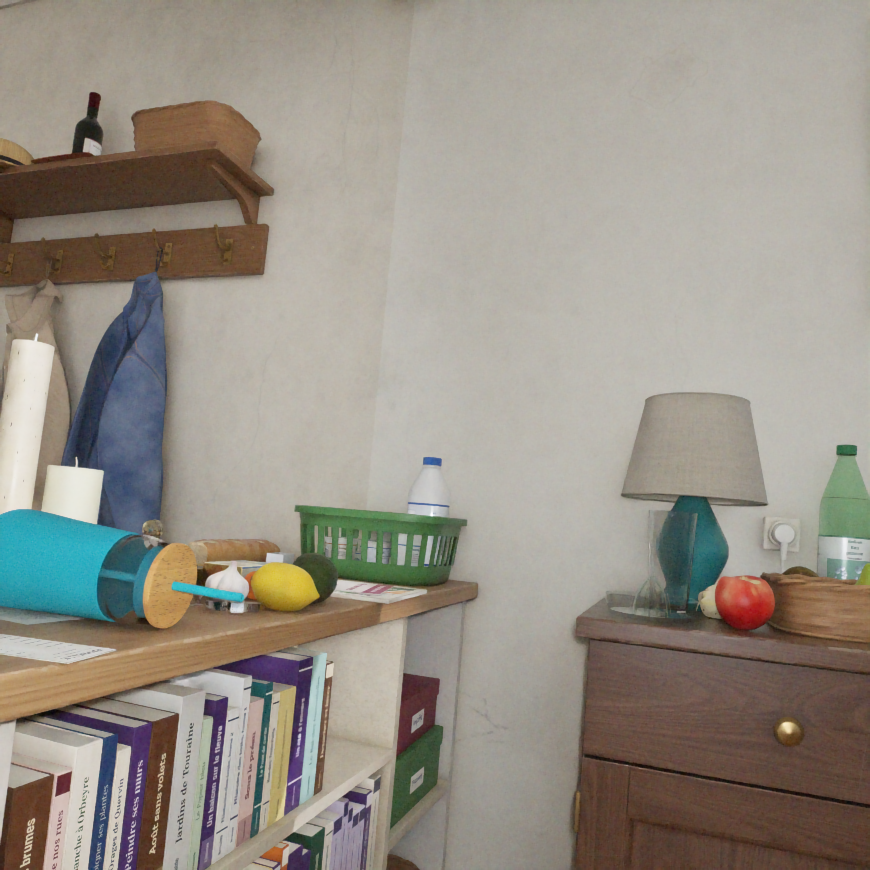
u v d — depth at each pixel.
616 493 1.443
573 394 1.498
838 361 1.341
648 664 0.946
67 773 0.549
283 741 0.854
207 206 1.885
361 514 1.310
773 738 0.886
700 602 1.086
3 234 2.090
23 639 0.556
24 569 0.650
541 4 1.644
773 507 1.344
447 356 1.603
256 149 1.857
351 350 1.685
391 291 1.671
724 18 1.498
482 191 1.629
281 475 1.702
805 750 0.873
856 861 0.841
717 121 1.475
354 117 1.771
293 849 0.897
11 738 0.487
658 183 1.498
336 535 1.338
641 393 1.453
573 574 1.449
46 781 0.530
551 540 1.473
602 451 1.463
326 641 1.218
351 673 1.195
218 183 1.772
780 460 1.351
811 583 0.935
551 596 1.458
